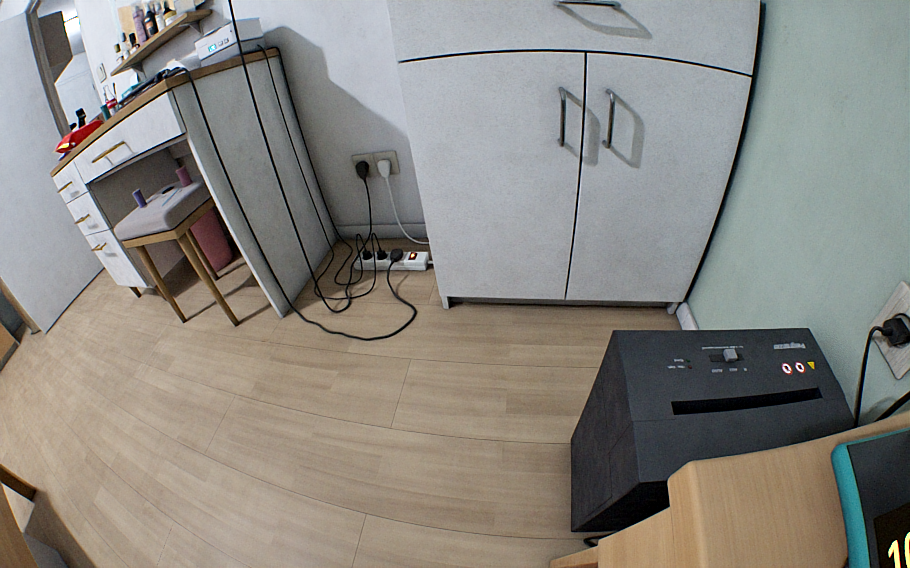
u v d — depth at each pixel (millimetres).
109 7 585
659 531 98
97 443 596
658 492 260
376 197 1148
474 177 638
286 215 968
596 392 438
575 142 556
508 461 594
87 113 2415
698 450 243
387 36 771
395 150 1016
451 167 630
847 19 150
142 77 838
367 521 520
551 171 603
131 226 683
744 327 510
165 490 530
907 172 138
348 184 1125
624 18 392
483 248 752
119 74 813
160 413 703
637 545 114
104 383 783
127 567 351
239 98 697
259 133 801
